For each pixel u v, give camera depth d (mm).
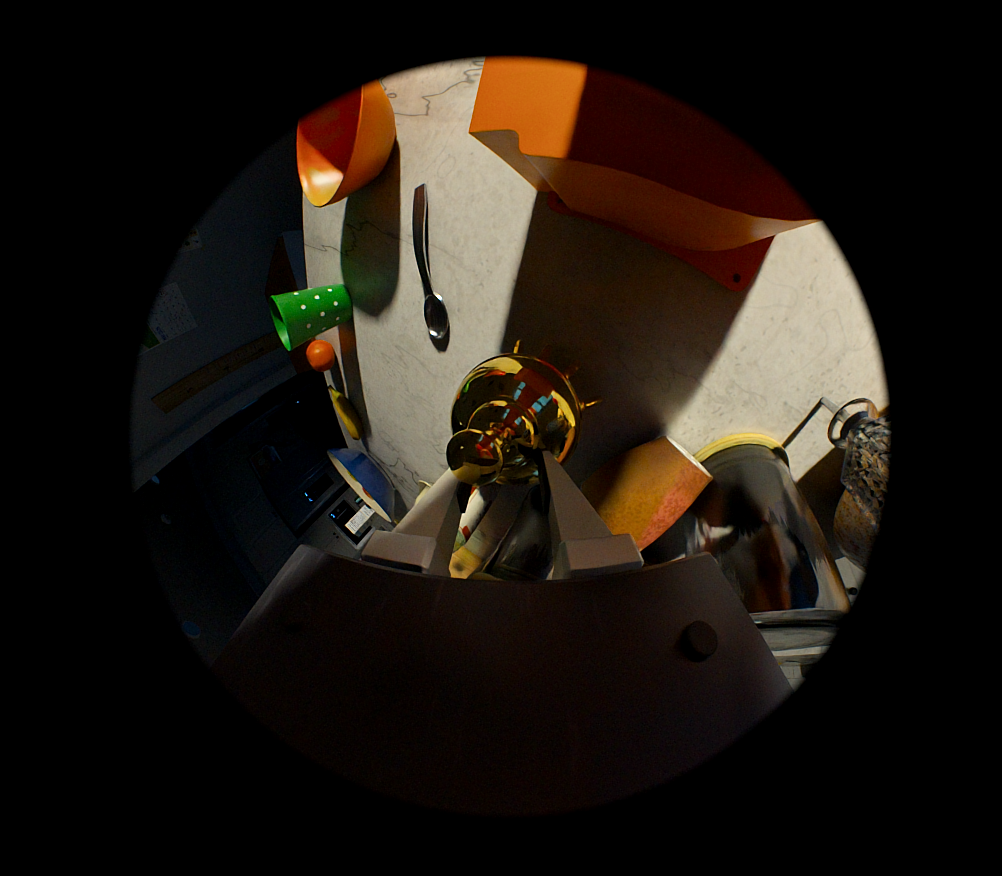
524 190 86
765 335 70
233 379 844
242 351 814
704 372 107
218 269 403
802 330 53
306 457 2128
